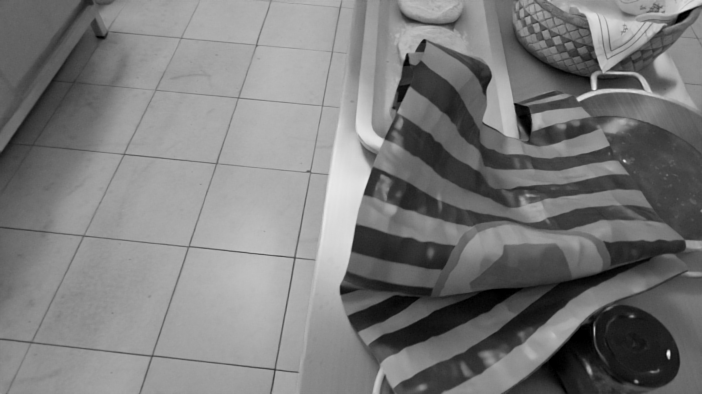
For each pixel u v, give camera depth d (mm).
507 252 319
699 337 378
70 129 1632
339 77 1840
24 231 1390
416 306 369
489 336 339
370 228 310
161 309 1266
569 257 328
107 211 1441
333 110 1732
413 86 311
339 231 424
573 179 397
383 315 374
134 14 2033
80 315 1248
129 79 1791
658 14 535
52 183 1495
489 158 400
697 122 475
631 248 333
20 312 1247
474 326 349
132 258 1351
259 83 1803
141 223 1421
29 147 1578
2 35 1430
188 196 1485
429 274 318
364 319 373
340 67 1875
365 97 495
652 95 486
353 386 346
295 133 1658
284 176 1545
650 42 502
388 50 576
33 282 1298
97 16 1856
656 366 293
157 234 1400
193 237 1398
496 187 389
